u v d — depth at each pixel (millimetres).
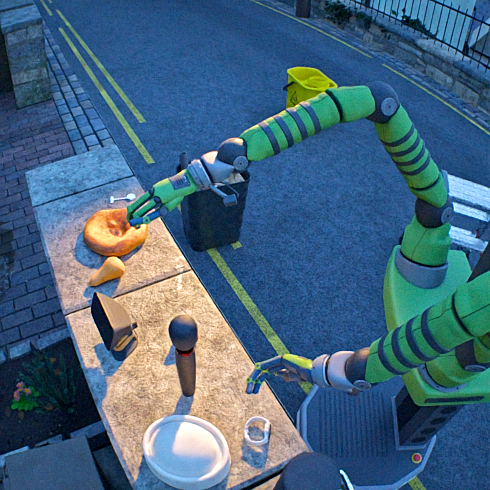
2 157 3450
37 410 1641
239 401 1085
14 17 3612
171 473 884
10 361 2025
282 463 974
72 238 1452
